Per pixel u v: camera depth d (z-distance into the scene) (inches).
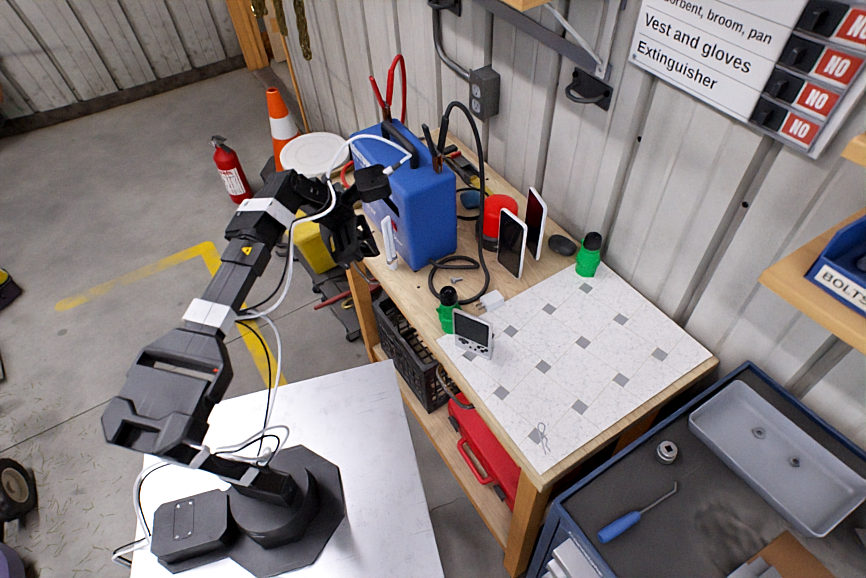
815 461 34.35
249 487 30.20
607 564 30.82
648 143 38.68
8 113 121.59
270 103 98.30
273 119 100.27
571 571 32.14
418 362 64.96
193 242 103.44
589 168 45.18
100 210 110.32
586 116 42.80
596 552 31.19
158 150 122.90
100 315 92.81
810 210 31.07
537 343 43.50
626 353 42.63
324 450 38.96
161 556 33.02
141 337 89.49
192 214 108.60
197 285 96.38
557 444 38.05
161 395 22.36
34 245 104.38
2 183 116.69
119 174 117.72
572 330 44.20
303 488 34.05
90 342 89.24
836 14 25.48
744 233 35.26
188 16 131.09
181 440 21.34
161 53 132.95
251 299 93.83
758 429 35.74
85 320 92.23
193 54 136.93
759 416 36.40
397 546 34.69
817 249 25.95
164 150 122.83
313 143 98.12
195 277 97.63
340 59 83.88
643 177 40.51
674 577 30.63
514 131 52.09
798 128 28.92
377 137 28.83
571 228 51.08
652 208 41.14
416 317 45.80
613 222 46.77
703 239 38.32
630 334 43.76
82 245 103.96
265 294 94.44
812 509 32.68
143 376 22.83
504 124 53.03
